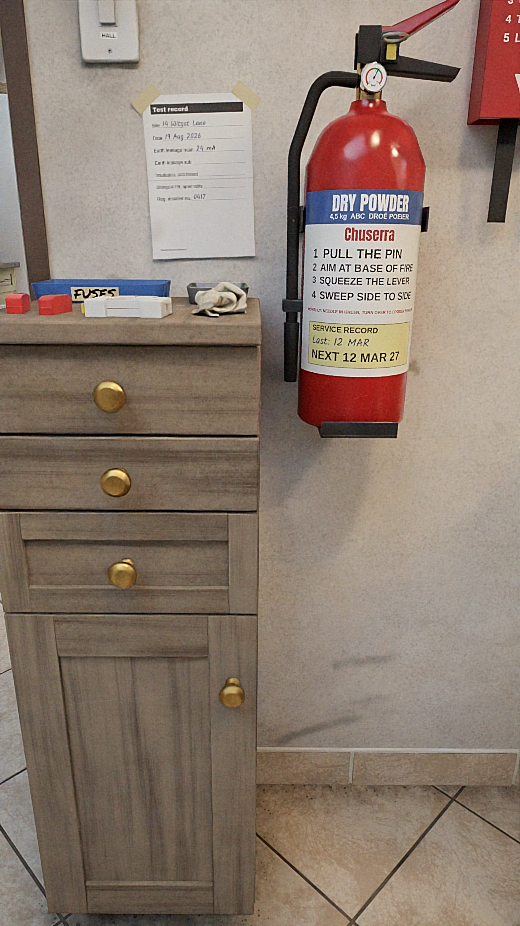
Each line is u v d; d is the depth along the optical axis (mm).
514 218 883
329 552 1063
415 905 1001
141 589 731
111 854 884
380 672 1146
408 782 1224
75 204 878
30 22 804
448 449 1000
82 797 848
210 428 664
